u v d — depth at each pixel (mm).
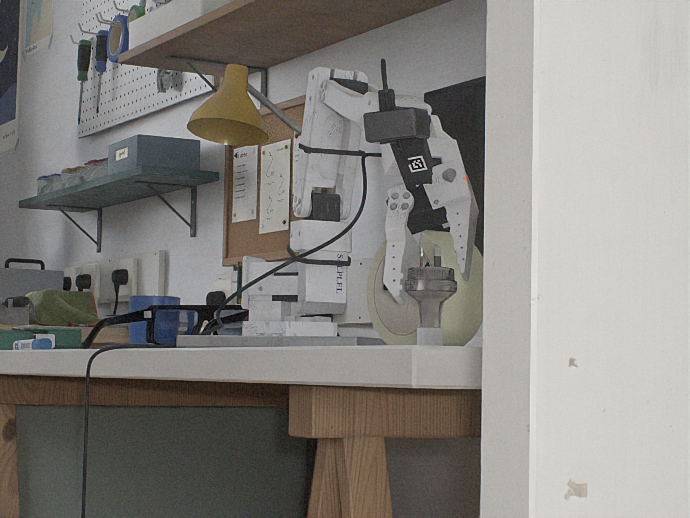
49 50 4103
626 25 721
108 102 3622
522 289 689
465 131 2056
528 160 690
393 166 1250
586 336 697
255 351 1255
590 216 702
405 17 2494
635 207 717
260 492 2597
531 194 687
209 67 2937
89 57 3722
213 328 1501
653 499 713
